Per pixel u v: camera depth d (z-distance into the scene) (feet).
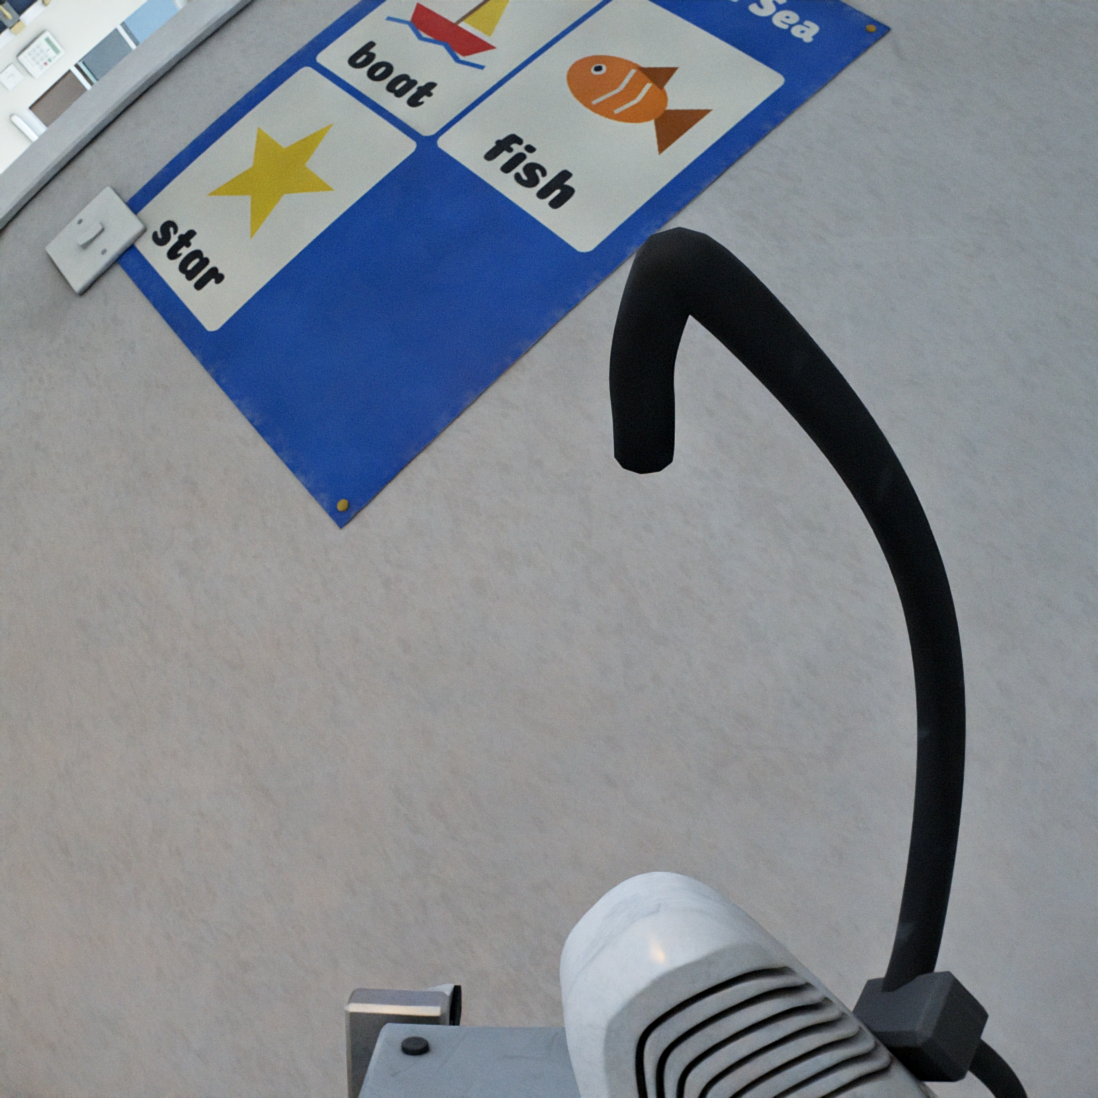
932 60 1.969
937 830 0.353
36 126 11.007
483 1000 1.569
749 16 2.105
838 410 0.273
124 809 1.817
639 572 1.746
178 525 1.990
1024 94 1.894
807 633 1.649
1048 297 1.739
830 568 1.675
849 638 1.631
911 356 1.762
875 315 1.803
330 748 1.766
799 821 1.556
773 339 0.251
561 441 1.858
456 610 1.797
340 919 1.663
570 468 1.837
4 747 1.923
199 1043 1.639
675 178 1.991
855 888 1.502
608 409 1.858
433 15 2.321
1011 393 1.698
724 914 0.319
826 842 1.536
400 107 2.229
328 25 2.406
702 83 2.062
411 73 2.261
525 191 2.061
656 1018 0.293
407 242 2.084
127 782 1.833
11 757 1.912
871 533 1.678
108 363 2.182
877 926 1.475
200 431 2.052
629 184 2.010
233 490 1.985
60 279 2.322
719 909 0.323
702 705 1.650
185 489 2.014
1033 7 1.966
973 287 1.778
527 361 1.928
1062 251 1.762
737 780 1.599
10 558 2.073
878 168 1.905
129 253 2.280
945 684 0.340
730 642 1.673
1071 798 1.464
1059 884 1.426
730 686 1.650
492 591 1.794
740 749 1.613
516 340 1.944
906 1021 0.337
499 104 2.163
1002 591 1.595
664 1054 0.300
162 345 2.158
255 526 1.946
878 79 1.979
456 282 2.021
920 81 1.956
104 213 2.325
